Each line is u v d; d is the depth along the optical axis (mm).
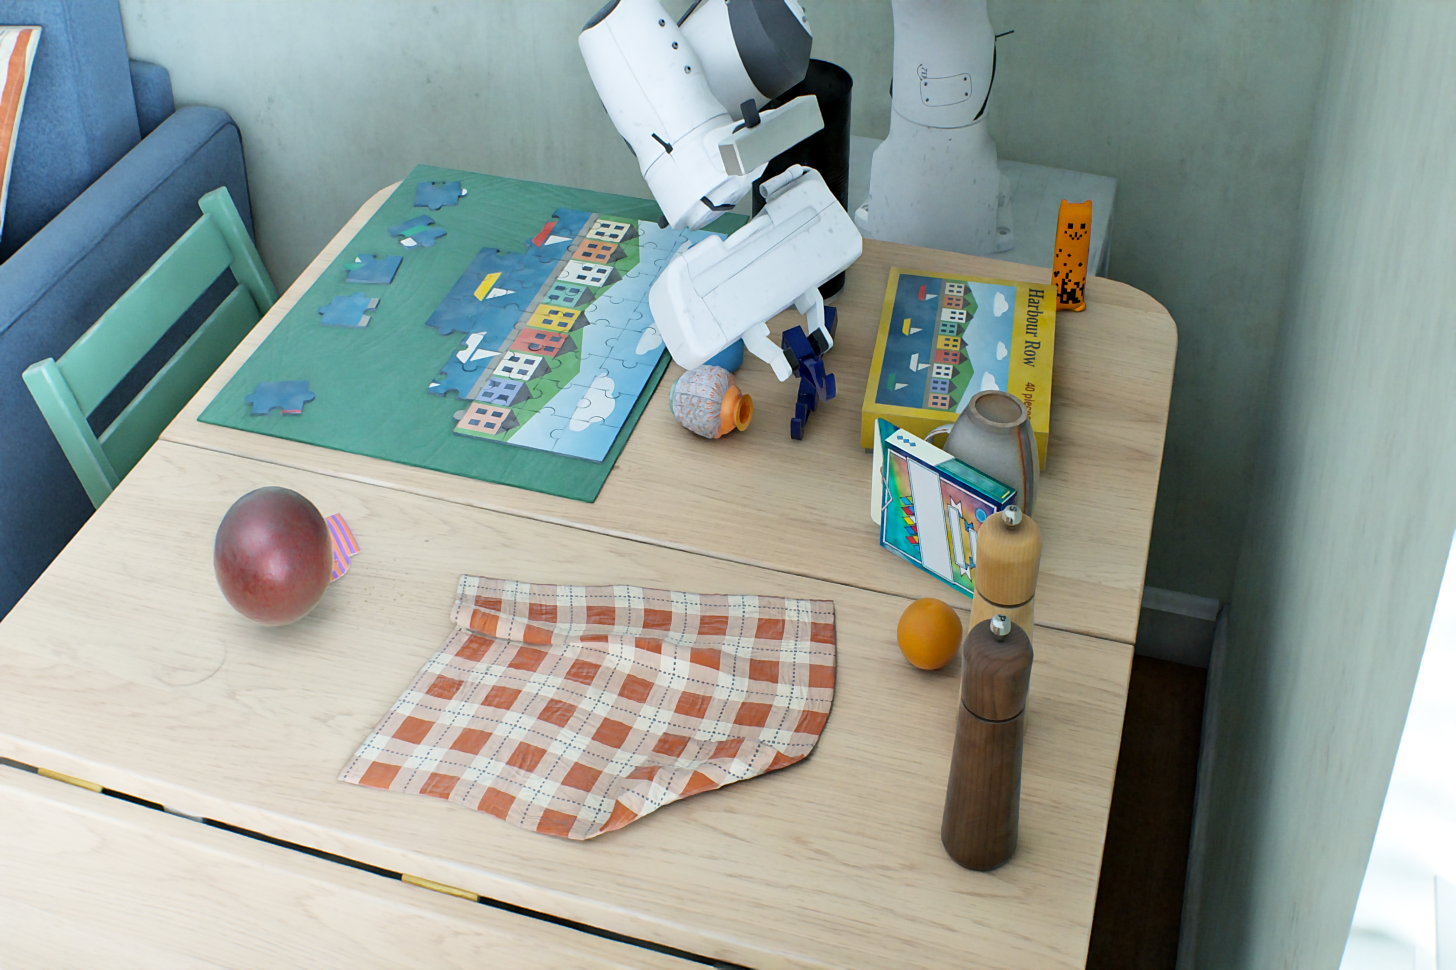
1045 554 1498
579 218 1929
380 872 1312
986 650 1149
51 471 2206
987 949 1179
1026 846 1250
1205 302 2290
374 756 1310
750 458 1601
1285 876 1209
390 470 1585
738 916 1201
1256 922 1365
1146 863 2269
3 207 2314
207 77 2580
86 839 1312
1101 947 2164
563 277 1832
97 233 2268
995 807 1202
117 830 1294
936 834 1259
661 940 1206
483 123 2481
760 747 1298
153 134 2469
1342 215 1531
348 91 2520
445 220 1931
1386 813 825
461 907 1234
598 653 1398
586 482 1567
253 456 1603
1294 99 2121
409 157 2546
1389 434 1008
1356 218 1395
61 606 1441
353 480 1579
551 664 1391
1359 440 1159
